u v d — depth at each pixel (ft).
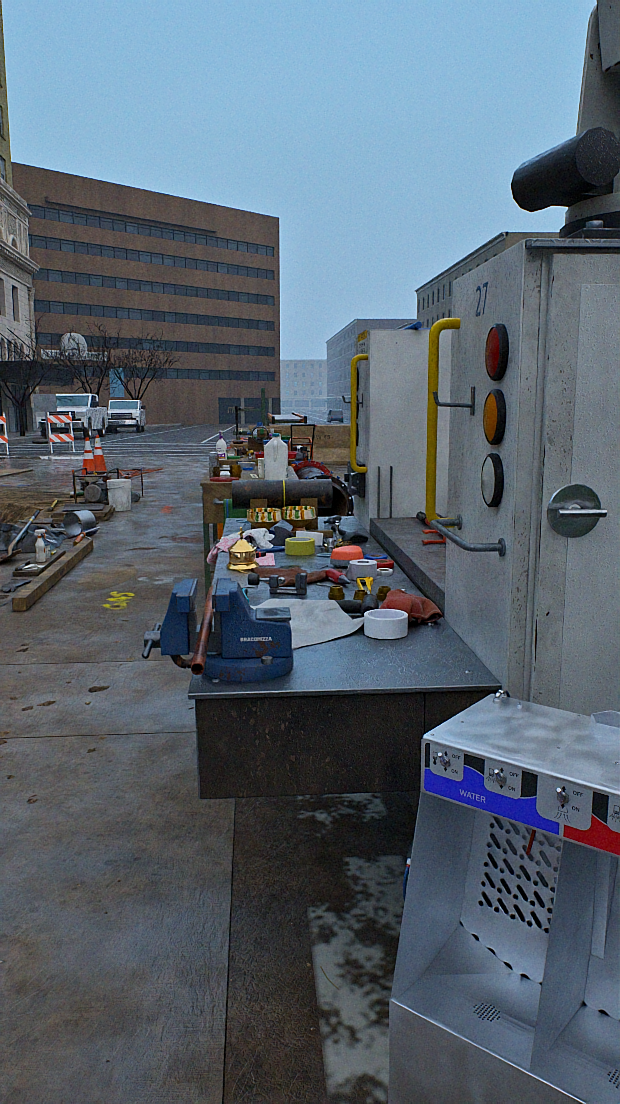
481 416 5.470
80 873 7.732
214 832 8.448
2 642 15.157
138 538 26.473
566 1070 3.744
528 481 4.823
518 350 4.687
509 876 4.517
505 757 3.833
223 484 17.028
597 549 4.850
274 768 5.154
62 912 7.144
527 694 5.074
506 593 5.001
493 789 3.872
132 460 60.906
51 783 9.555
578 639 4.948
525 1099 3.708
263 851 8.086
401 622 6.093
